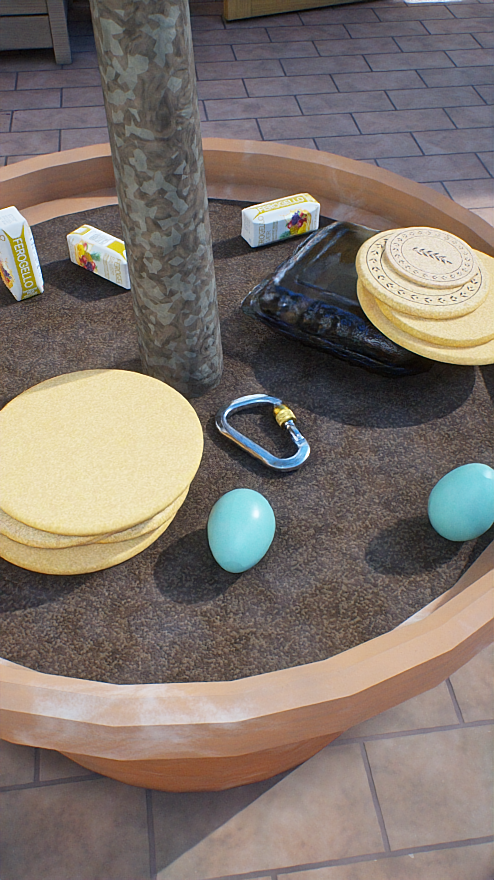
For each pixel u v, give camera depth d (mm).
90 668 634
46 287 984
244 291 981
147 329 791
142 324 792
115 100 621
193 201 692
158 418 730
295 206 1031
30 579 691
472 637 599
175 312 765
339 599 679
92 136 2208
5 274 939
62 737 569
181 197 680
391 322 818
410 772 1012
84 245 975
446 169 2090
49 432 717
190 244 718
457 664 623
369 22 2819
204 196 711
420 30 2769
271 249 1045
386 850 949
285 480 770
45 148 2158
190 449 703
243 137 2209
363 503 751
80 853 945
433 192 1015
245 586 687
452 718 1061
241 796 991
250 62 2568
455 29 2777
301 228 1050
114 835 959
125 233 729
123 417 730
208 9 2900
